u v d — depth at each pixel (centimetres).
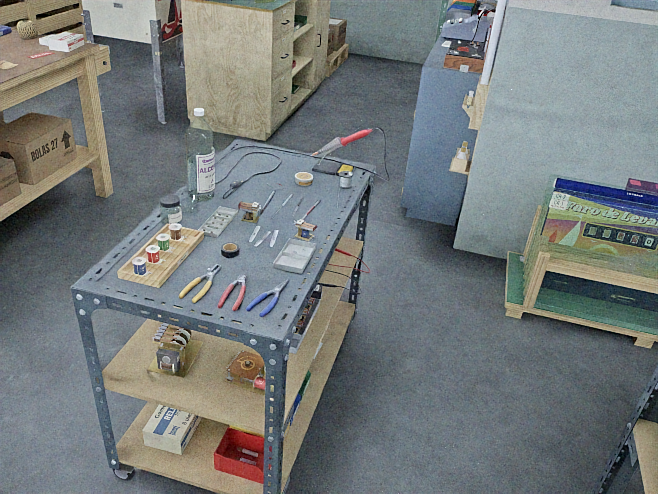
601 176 279.1
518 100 271.7
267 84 399.0
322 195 193.3
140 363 169.4
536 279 261.1
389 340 255.2
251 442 183.1
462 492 195.4
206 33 392.2
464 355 250.8
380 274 295.8
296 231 173.5
